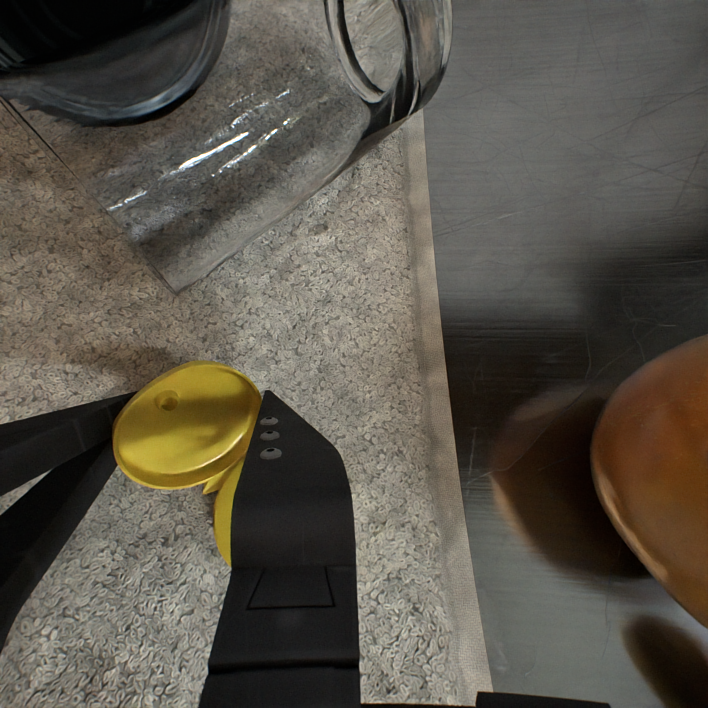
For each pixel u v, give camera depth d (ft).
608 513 0.430
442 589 0.486
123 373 0.536
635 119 0.673
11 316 0.550
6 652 0.463
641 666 0.491
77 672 0.459
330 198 0.612
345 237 0.597
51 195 0.594
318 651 0.199
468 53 0.698
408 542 0.496
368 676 0.464
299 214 0.603
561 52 0.701
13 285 0.560
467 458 0.537
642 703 0.483
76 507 0.388
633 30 0.711
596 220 0.631
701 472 0.341
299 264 0.584
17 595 0.344
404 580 0.486
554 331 0.585
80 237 0.581
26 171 0.601
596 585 0.507
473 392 0.559
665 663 0.493
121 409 0.433
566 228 0.627
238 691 0.190
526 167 0.651
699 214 0.635
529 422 0.552
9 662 0.461
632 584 0.509
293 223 0.599
